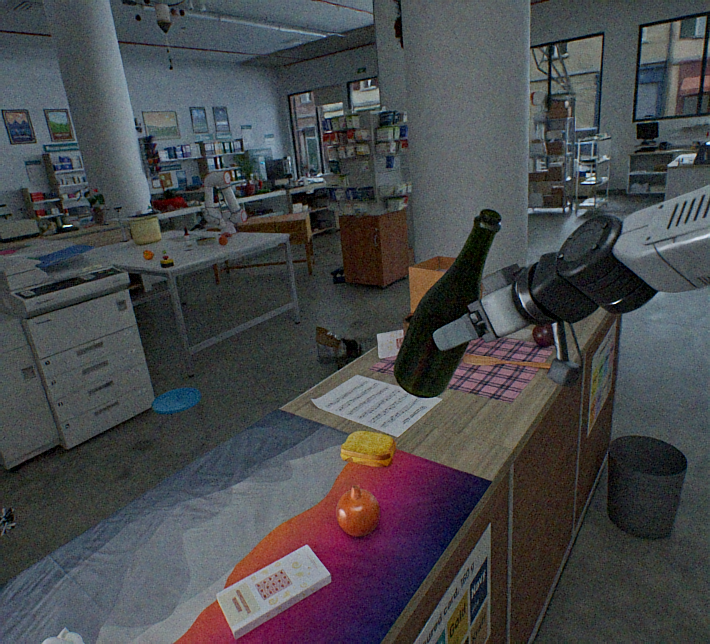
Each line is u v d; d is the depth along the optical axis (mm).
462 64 3237
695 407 2712
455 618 924
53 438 2870
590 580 1754
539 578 1465
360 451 1072
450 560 876
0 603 810
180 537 917
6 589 837
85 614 774
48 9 6901
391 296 5232
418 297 1698
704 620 1569
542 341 1521
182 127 13046
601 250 426
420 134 3581
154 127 12414
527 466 1201
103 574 849
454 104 3335
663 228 378
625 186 10520
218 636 717
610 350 1957
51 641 587
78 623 760
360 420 1248
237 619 722
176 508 996
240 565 840
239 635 710
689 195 374
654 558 1813
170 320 5210
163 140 12663
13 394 2674
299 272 6671
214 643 707
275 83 15404
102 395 3015
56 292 2692
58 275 2818
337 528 901
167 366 4030
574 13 10111
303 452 1141
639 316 4032
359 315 4756
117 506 2408
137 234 4700
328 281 6073
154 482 2564
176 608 770
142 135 12201
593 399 1790
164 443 2917
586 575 1776
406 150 5256
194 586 807
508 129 3389
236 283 6445
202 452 2789
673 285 398
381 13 5373
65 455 2894
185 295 6128
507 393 1301
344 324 4560
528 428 1145
